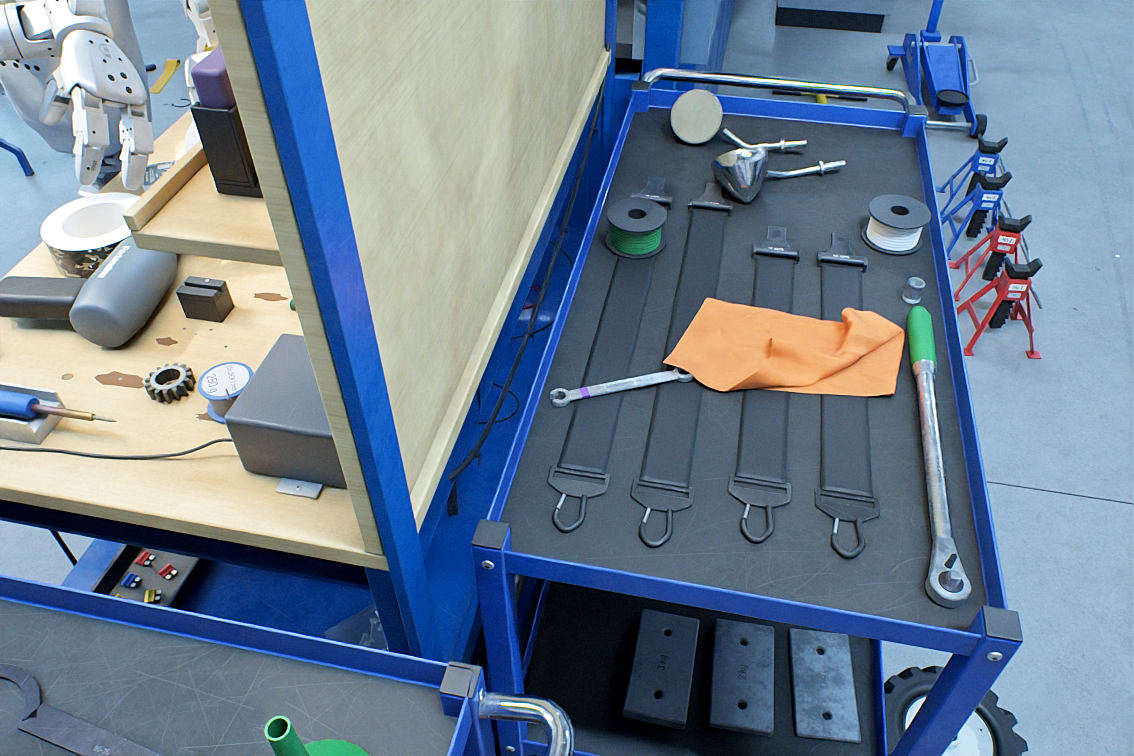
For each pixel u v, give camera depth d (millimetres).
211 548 890
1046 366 2215
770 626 1187
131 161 1003
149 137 1010
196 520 772
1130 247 2584
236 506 782
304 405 769
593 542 824
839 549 810
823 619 747
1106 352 2251
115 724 720
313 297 546
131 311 916
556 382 981
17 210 2765
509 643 887
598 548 819
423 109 683
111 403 877
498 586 815
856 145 1360
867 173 1300
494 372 1072
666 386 973
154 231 553
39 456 827
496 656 912
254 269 1038
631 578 766
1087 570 1776
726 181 1226
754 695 1115
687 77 1486
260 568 878
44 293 931
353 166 572
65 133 1304
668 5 1467
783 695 1130
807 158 1333
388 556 740
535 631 1193
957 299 2406
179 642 773
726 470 886
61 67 953
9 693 740
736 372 985
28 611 796
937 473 856
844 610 770
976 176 2660
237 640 764
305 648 746
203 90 535
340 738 710
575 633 1196
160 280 961
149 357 926
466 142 803
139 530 907
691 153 1346
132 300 918
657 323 1054
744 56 3557
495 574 801
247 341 944
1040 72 3434
